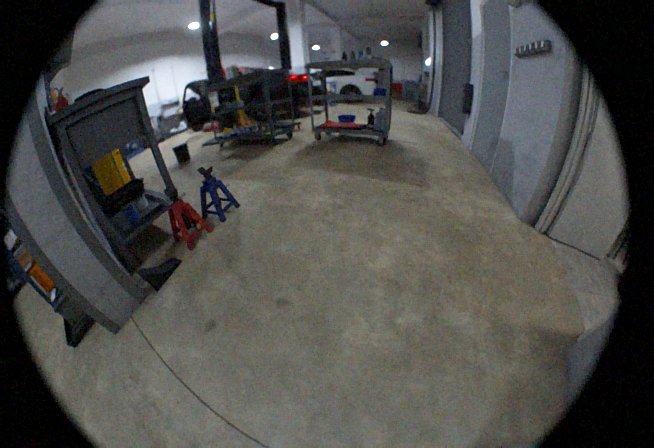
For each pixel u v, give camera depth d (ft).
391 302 1.986
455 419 0.868
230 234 3.119
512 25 1.465
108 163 3.772
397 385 1.282
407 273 2.267
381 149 6.093
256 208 3.685
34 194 0.521
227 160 6.438
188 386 1.266
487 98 4.359
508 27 1.710
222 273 2.467
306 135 8.184
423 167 4.834
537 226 2.438
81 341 1.226
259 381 1.403
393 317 1.841
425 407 1.053
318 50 37.801
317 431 1.030
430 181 4.163
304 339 1.747
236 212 3.636
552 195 1.979
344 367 1.493
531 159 2.355
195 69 19.318
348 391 1.307
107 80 9.336
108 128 1.668
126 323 1.705
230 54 23.238
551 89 1.233
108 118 1.603
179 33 13.955
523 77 1.994
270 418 1.122
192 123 13.198
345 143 6.769
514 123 2.874
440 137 7.906
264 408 1.196
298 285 2.279
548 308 1.301
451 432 0.780
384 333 1.716
